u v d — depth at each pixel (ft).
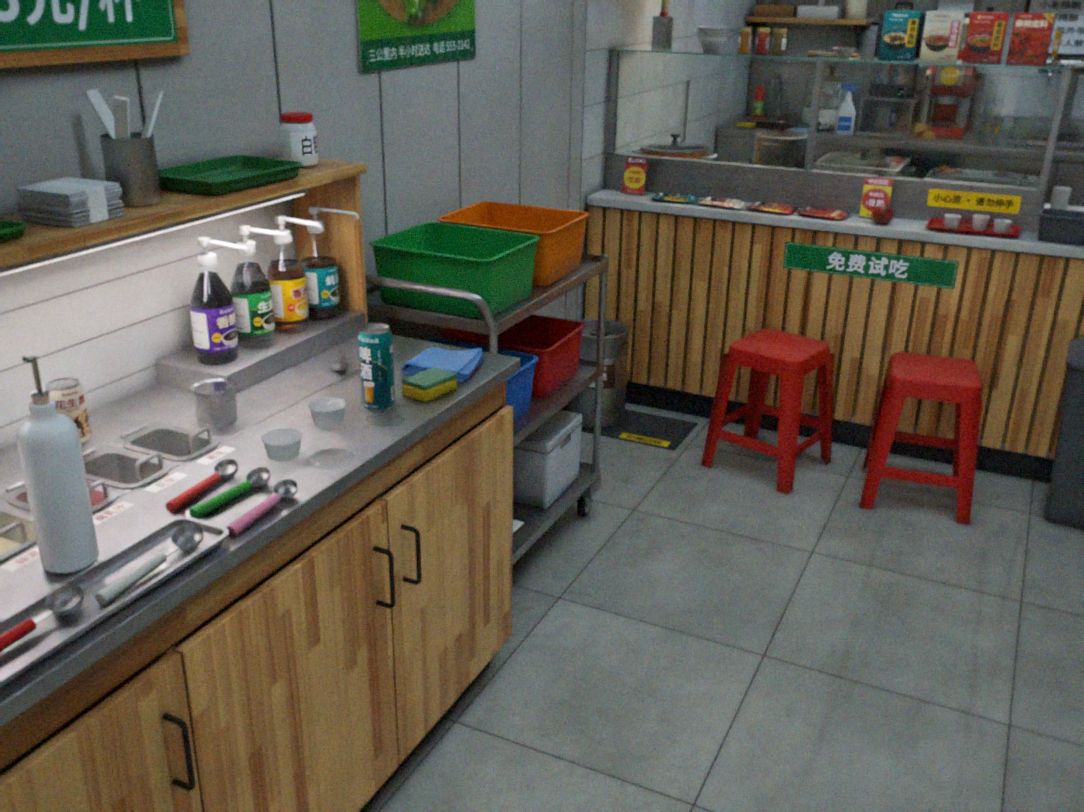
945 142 16.834
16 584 4.792
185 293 7.218
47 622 4.509
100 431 6.376
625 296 13.696
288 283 7.476
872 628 9.452
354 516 6.563
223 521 5.360
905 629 9.447
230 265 7.573
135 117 6.655
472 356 7.502
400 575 6.765
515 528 9.955
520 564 10.374
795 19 18.119
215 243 6.725
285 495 5.610
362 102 8.785
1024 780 7.703
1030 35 11.389
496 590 8.215
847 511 11.517
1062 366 11.647
